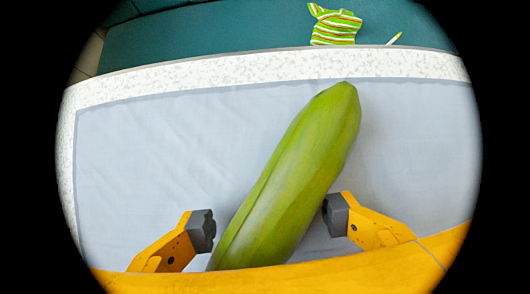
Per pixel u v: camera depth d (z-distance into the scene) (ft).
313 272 0.165
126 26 1.581
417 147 0.381
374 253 0.174
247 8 1.525
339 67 0.414
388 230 0.224
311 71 0.416
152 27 1.555
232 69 0.425
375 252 0.175
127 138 0.415
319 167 0.255
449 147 0.376
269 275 0.168
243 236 0.267
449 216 0.357
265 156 0.394
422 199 0.366
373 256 0.170
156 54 1.511
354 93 0.281
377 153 0.383
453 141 0.377
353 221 0.279
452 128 0.381
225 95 0.415
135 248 0.379
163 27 1.546
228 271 0.179
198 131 0.408
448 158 0.374
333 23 1.320
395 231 0.220
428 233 0.355
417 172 0.374
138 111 0.422
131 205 0.394
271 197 0.264
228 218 0.381
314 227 0.371
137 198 0.396
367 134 0.389
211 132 0.406
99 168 0.409
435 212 0.361
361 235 0.272
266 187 0.273
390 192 0.372
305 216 0.270
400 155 0.380
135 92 0.432
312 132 0.260
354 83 0.405
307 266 0.173
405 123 0.388
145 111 0.421
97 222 0.393
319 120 0.261
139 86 0.433
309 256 0.363
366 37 1.439
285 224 0.259
